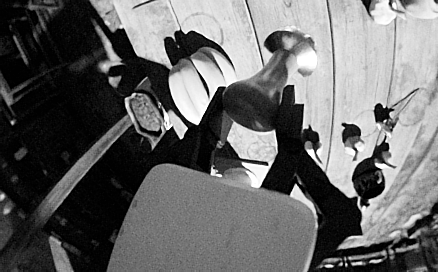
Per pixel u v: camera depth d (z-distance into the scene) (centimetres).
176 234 6.1
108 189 283.5
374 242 229.5
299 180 7.3
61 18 108.1
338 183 47.0
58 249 160.0
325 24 23.6
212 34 30.7
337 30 23.4
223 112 12.3
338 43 24.7
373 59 23.7
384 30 19.6
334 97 31.7
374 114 30.1
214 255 5.1
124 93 119.5
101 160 237.1
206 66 29.2
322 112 34.5
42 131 145.9
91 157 78.6
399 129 29.5
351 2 19.3
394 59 21.8
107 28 109.6
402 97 25.0
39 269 118.7
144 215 7.4
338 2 20.3
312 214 5.3
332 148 39.5
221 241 5.4
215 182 7.4
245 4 25.7
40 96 144.7
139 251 6.1
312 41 10.4
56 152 162.7
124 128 103.8
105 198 244.6
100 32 112.9
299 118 9.0
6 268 23.2
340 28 23.0
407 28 17.0
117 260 6.3
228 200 6.5
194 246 5.6
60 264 152.4
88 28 111.9
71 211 202.9
